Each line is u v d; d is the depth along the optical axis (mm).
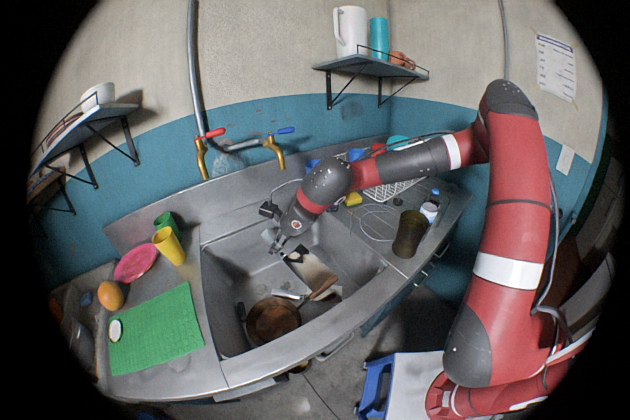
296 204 374
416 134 870
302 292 609
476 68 436
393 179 416
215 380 160
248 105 529
